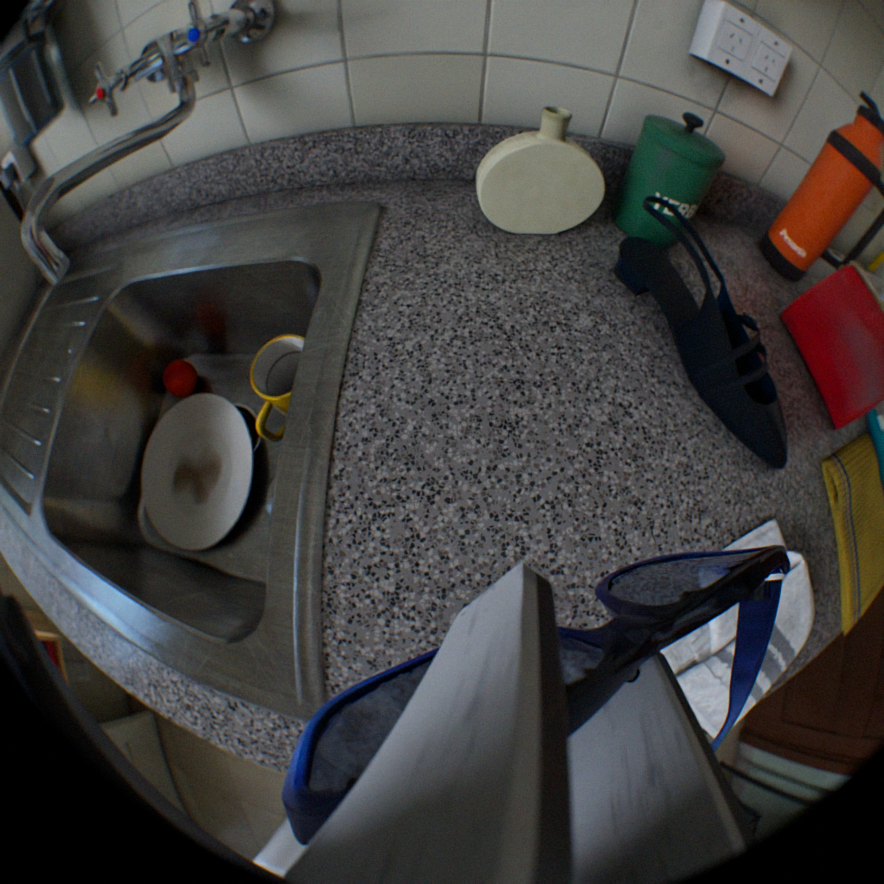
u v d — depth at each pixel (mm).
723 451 207
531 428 213
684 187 257
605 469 200
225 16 116
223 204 342
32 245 67
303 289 318
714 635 122
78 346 206
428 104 301
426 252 295
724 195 362
